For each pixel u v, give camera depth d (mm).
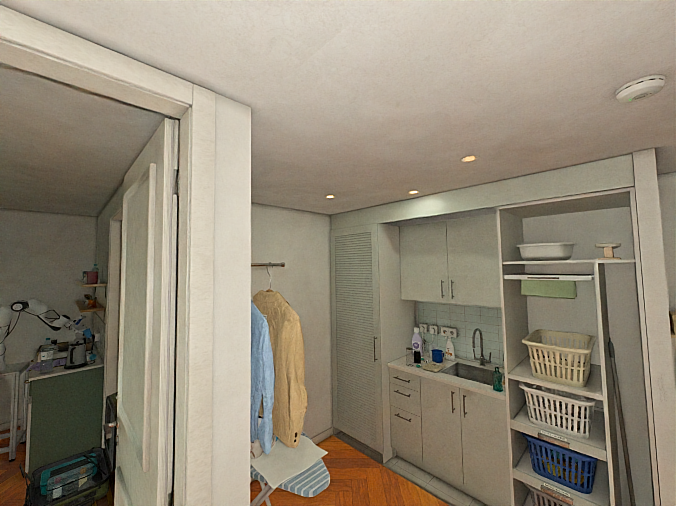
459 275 2563
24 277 3492
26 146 1719
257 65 835
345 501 2236
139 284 1180
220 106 973
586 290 2198
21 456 2841
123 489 1256
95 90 828
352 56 805
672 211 1907
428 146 1427
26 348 3471
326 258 3212
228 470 925
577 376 1918
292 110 1078
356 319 2946
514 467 1991
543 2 648
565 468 1804
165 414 930
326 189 2197
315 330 3044
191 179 884
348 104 1044
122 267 1440
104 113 1370
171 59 805
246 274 1006
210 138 929
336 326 3148
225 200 967
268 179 1923
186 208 890
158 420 919
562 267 2307
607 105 1079
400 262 3010
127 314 1359
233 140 999
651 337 1479
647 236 1500
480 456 2161
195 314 868
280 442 1539
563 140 1383
